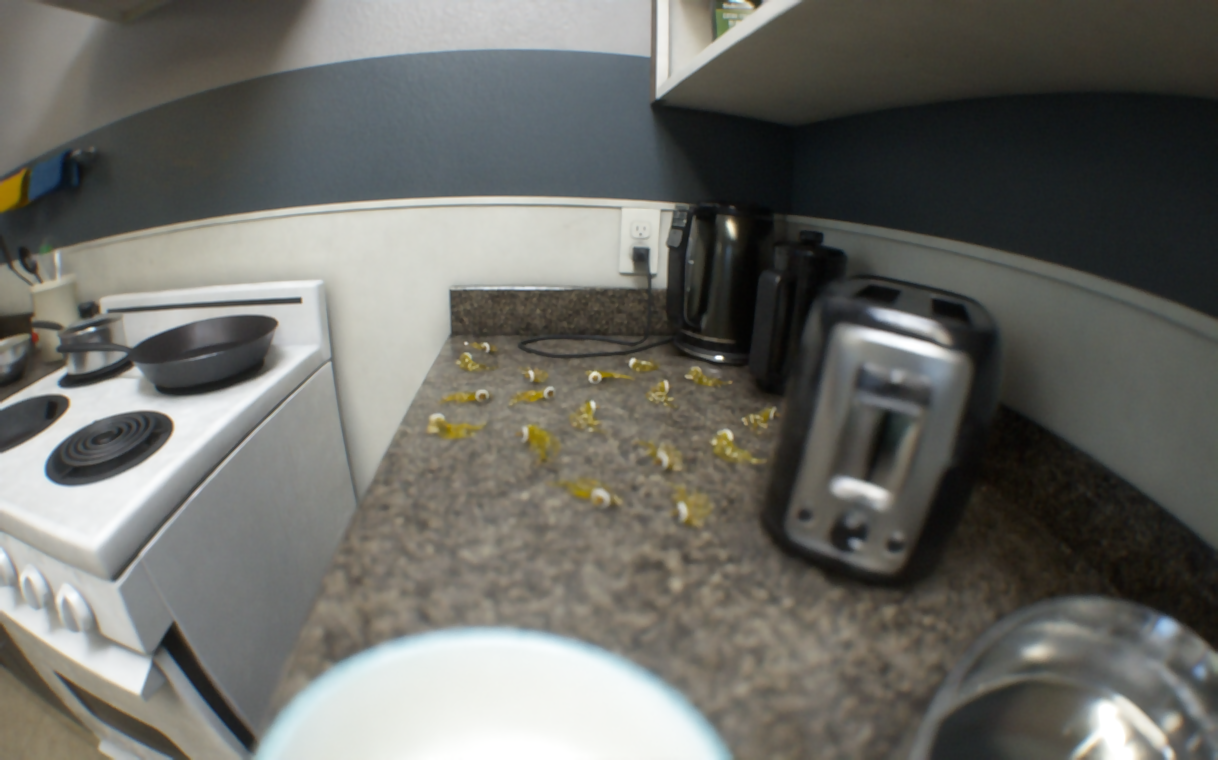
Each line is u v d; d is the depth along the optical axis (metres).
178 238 0.723
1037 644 0.140
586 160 0.770
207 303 0.709
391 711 0.142
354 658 0.211
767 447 0.466
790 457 0.296
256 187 0.719
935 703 0.115
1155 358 0.170
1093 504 0.218
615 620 0.258
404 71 0.688
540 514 0.359
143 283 0.737
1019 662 0.146
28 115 0.523
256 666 0.428
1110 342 0.221
